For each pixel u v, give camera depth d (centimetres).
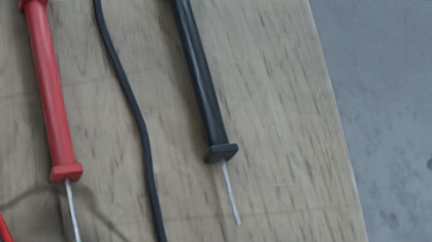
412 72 135.8
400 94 133.6
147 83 35.5
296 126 35.0
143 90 35.3
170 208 33.0
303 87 35.9
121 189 33.2
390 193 125.1
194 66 34.8
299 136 34.8
